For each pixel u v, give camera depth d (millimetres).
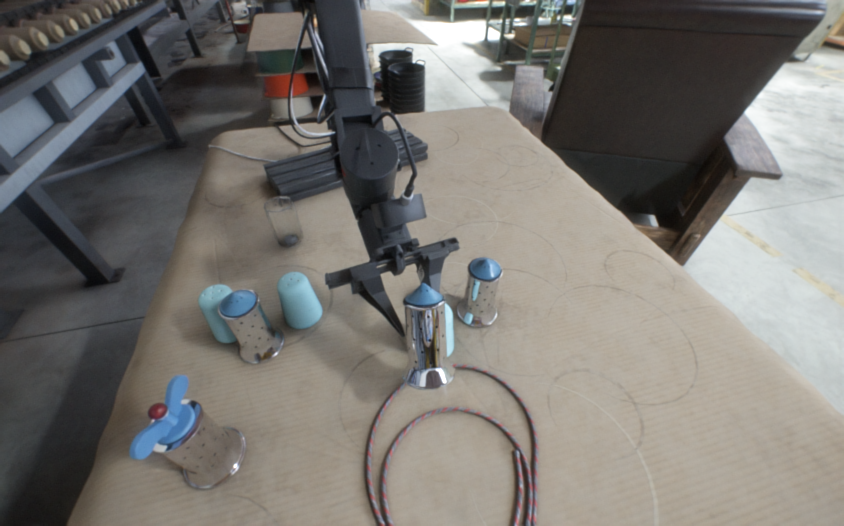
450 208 733
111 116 3117
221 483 371
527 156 896
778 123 2906
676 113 1339
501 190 782
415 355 377
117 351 1351
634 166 1557
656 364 475
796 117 2996
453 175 828
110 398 1218
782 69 3977
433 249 440
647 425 418
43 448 1102
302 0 508
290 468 384
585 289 572
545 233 675
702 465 387
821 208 2042
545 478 378
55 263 1696
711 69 1191
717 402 438
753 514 355
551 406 434
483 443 403
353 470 383
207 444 341
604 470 383
